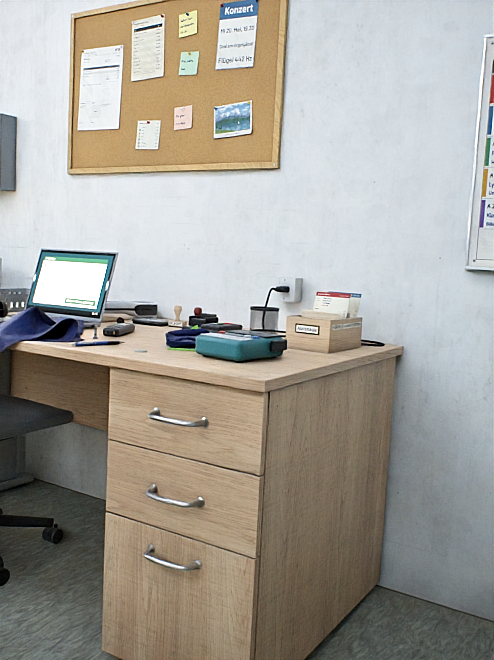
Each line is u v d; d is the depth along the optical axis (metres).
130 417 1.511
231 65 2.216
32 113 2.740
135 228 2.490
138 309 2.364
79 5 2.571
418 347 1.955
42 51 2.690
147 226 2.459
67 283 2.135
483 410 1.869
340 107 2.039
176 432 1.445
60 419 2.118
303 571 1.556
